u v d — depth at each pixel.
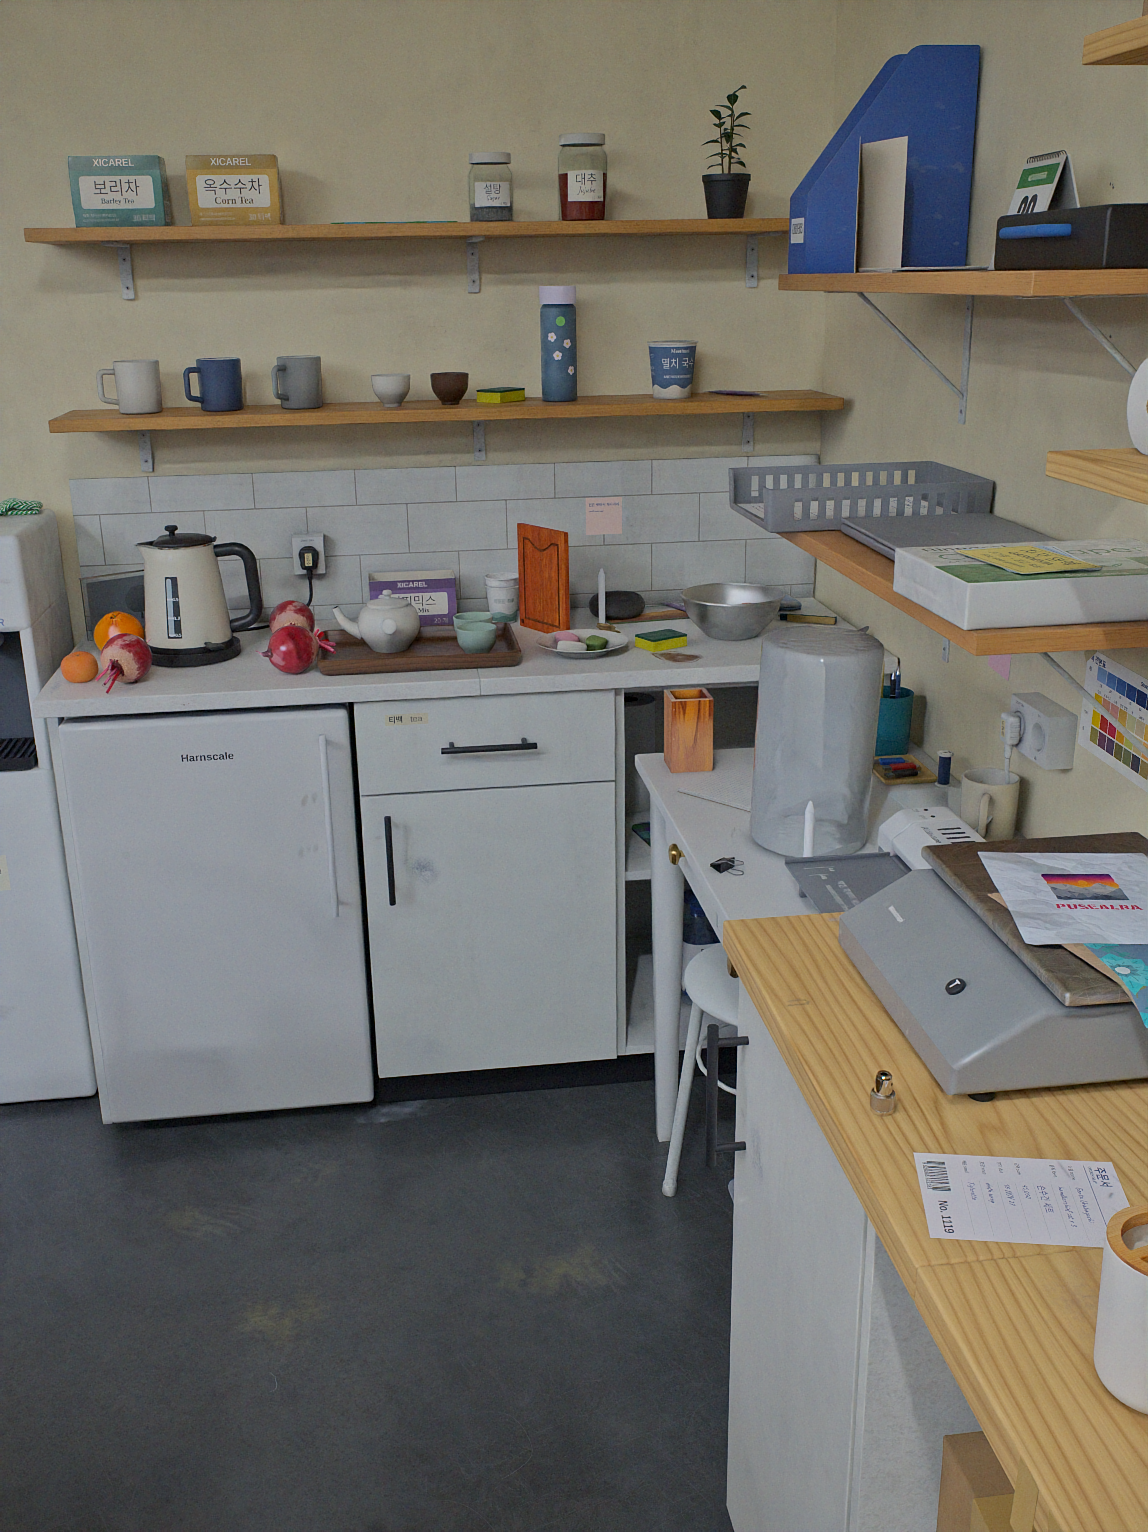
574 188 2.619
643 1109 2.790
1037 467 2.012
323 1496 1.916
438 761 2.552
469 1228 2.450
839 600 2.920
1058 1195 1.063
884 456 2.614
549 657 2.630
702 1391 2.084
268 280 2.746
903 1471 1.224
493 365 2.849
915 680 2.525
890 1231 1.041
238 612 2.927
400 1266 2.359
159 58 2.604
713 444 2.955
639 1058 2.869
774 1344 1.479
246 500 2.859
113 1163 2.650
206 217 2.572
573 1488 1.921
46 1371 2.145
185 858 2.549
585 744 2.578
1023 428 2.048
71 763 2.468
